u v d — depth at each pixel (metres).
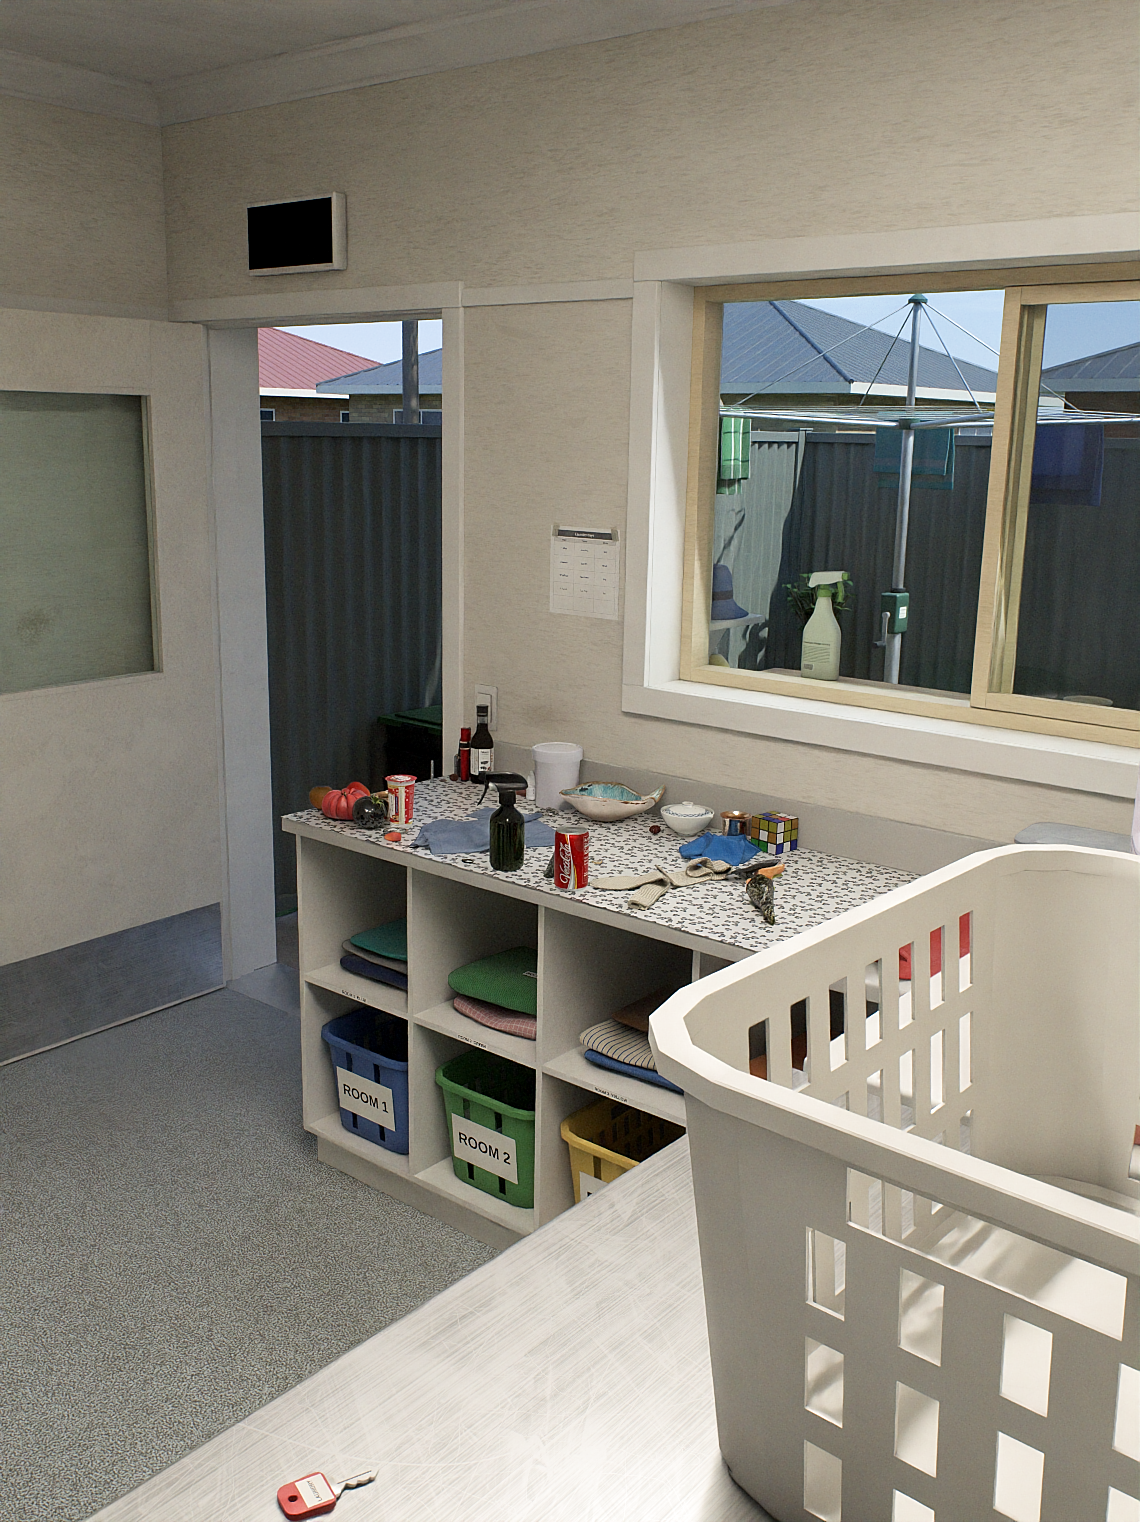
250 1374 2.714
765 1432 0.678
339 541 5.143
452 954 3.203
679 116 2.998
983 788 2.810
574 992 2.950
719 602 3.590
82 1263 3.061
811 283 3.000
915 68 2.661
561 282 3.253
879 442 6.784
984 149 2.604
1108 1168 0.988
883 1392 0.622
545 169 3.242
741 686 3.278
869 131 2.738
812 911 2.670
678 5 2.938
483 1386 0.785
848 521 7.442
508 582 3.520
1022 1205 0.533
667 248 3.049
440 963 3.176
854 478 7.384
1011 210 2.591
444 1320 0.842
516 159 3.290
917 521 7.196
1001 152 2.585
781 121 2.851
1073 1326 0.548
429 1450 0.735
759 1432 0.682
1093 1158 0.994
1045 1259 0.912
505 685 3.583
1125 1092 0.976
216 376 4.208
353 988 3.276
